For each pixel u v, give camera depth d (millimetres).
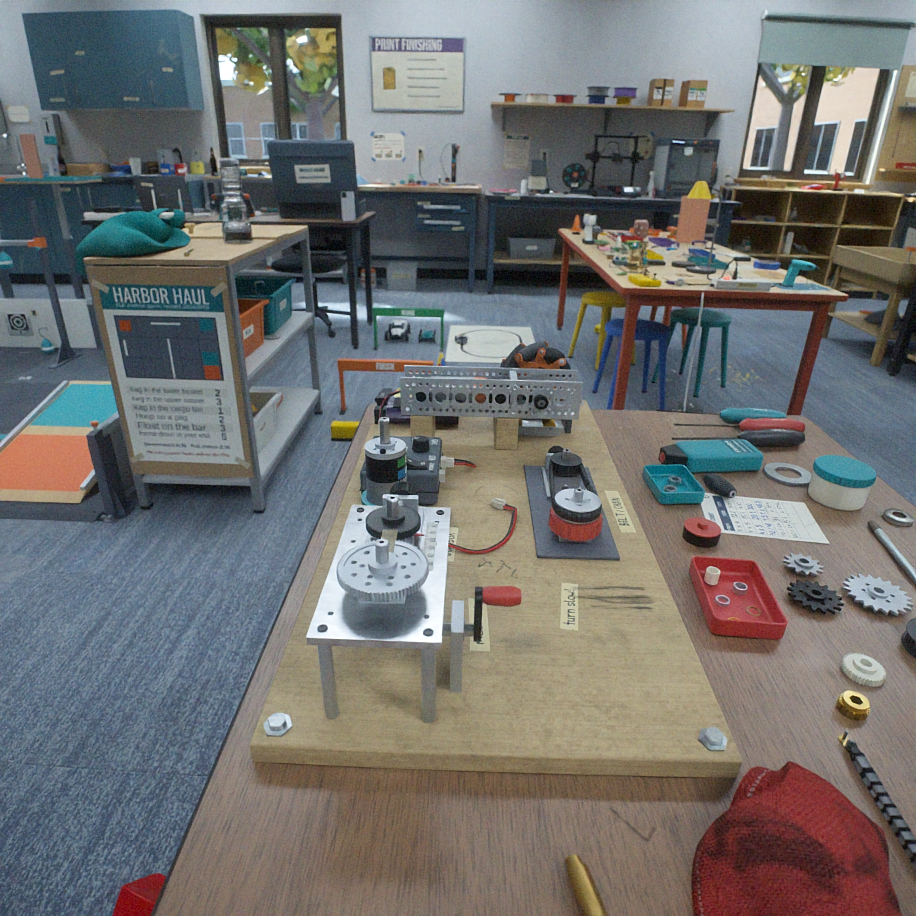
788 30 4933
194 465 1977
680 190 5032
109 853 1043
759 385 3323
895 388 3332
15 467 2196
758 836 312
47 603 1627
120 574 1748
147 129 5420
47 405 2526
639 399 3091
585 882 316
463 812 364
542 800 372
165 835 1076
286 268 3835
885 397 3198
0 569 1753
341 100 5383
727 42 5008
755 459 761
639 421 912
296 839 347
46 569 1759
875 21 4853
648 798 374
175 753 1229
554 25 4999
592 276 5884
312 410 2884
